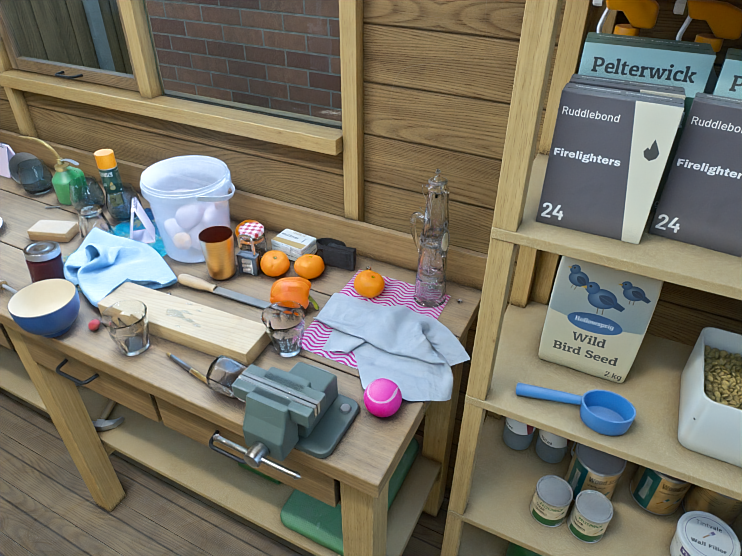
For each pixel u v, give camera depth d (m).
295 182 1.422
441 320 1.182
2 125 1.894
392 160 1.255
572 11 0.869
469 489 1.191
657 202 0.827
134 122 1.579
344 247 1.316
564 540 1.173
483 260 1.222
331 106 2.442
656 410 0.981
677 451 0.909
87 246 1.270
